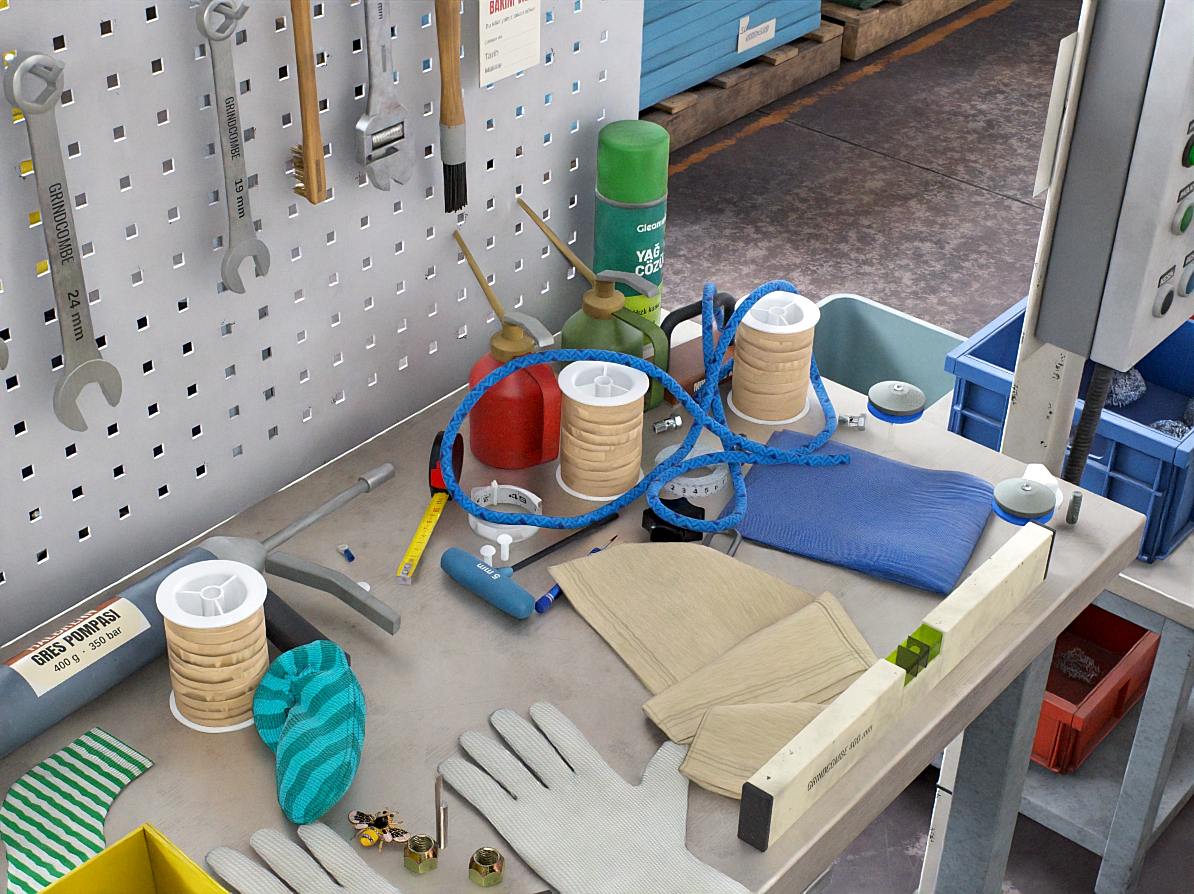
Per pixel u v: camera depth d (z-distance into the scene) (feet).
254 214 4.601
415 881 3.909
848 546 4.915
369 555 4.854
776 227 12.772
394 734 4.285
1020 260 12.478
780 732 4.206
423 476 5.166
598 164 5.492
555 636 4.601
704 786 4.163
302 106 4.471
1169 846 7.957
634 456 5.076
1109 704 7.857
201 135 4.365
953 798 5.675
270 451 4.991
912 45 15.725
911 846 7.907
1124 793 7.258
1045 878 7.778
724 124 14.164
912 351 8.466
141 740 4.241
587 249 5.801
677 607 4.605
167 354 4.552
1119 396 7.638
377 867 3.939
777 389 5.390
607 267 5.620
